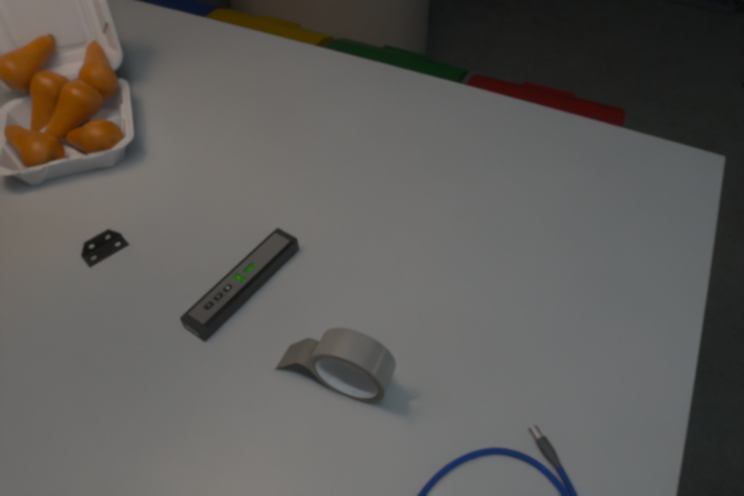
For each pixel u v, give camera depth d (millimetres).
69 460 617
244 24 1689
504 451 611
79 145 924
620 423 637
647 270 782
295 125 1010
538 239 823
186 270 794
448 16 2768
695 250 805
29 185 916
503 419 643
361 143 973
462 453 618
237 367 692
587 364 687
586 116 1365
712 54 2520
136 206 880
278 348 709
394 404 657
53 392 671
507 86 1453
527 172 919
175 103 1061
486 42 2599
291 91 1080
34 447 626
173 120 1026
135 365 695
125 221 859
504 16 2763
